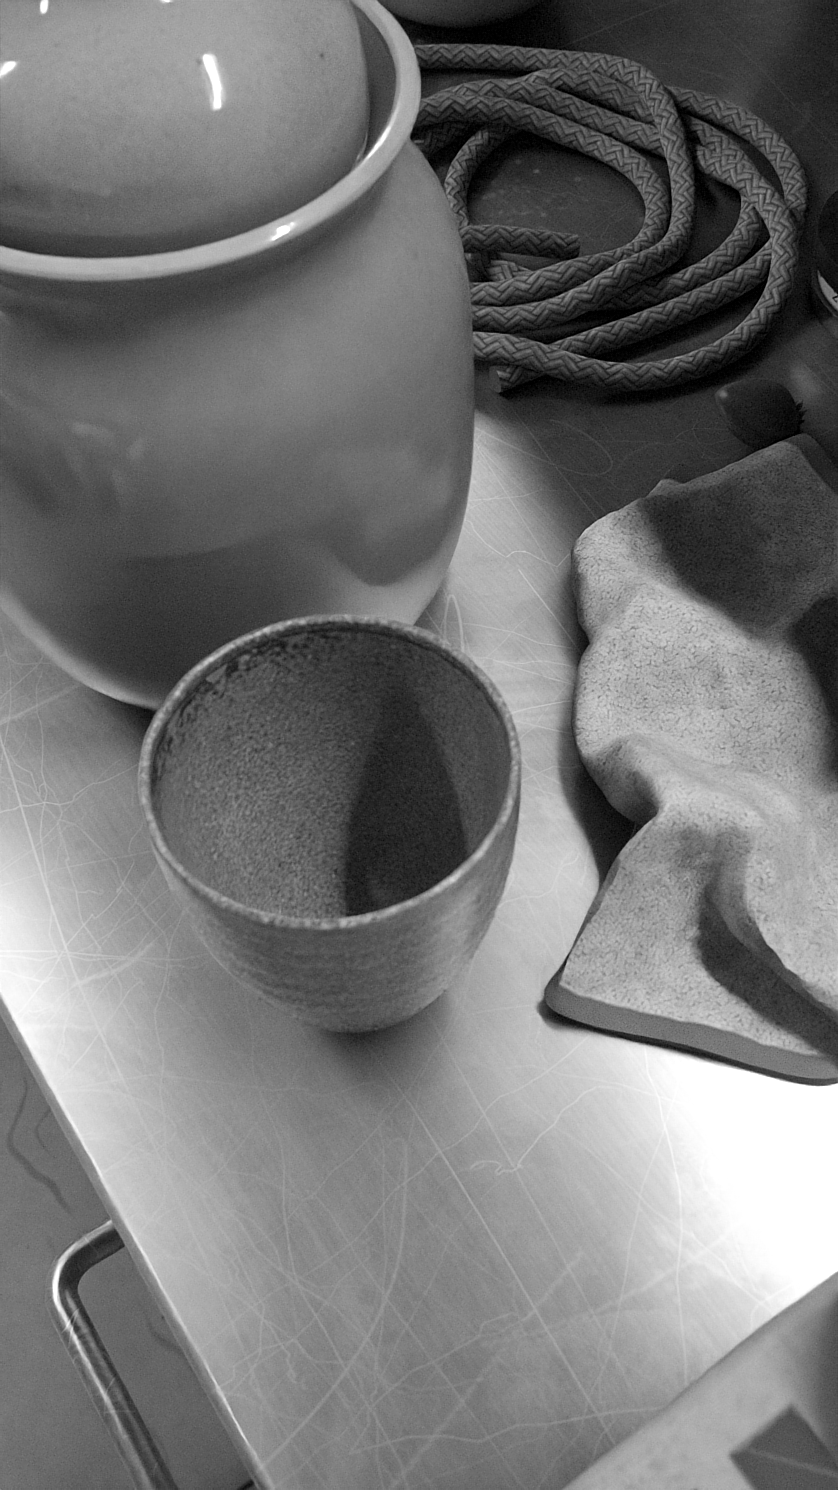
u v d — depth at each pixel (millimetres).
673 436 561
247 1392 388
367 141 396
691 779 435
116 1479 1178
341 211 365
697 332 590
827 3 705
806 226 621
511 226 603
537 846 470
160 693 460
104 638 440
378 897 450
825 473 534
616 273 582
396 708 411
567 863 466
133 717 502
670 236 602
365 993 373
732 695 474
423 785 425
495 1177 415
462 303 426
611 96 652
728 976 440
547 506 545
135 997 448
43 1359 1228
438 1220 409
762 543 513
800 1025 432
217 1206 414
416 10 682
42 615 445
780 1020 433
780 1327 326
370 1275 402
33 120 349
